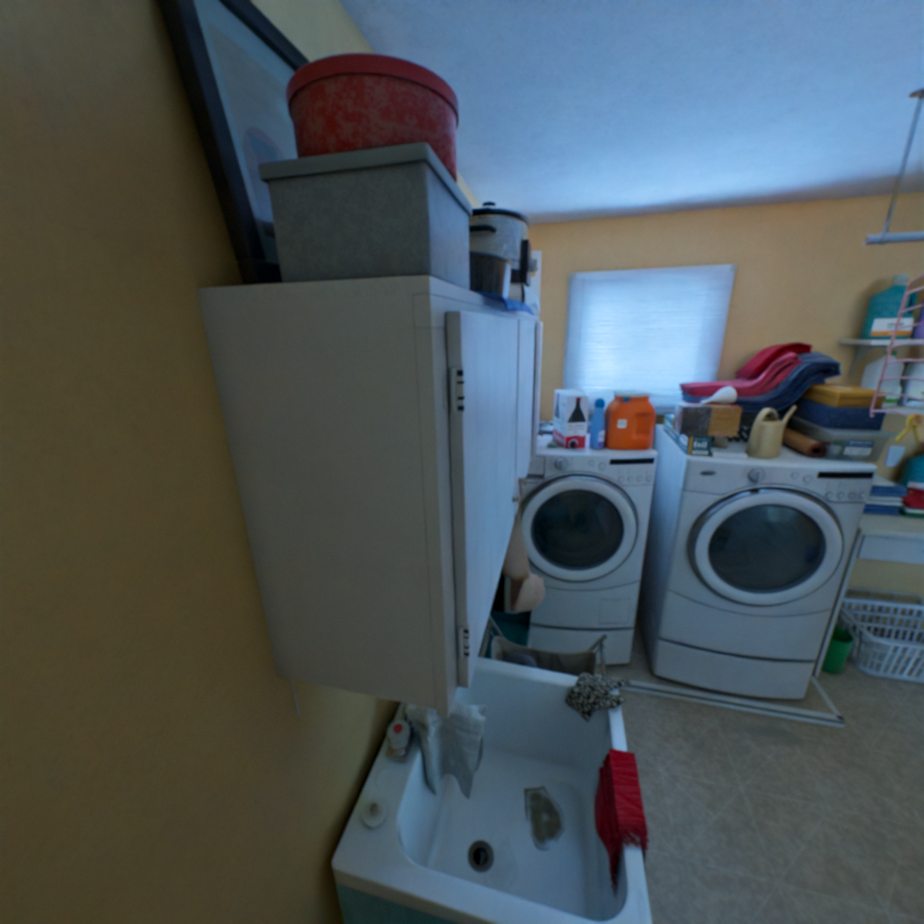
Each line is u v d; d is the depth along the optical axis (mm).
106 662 395
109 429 386
